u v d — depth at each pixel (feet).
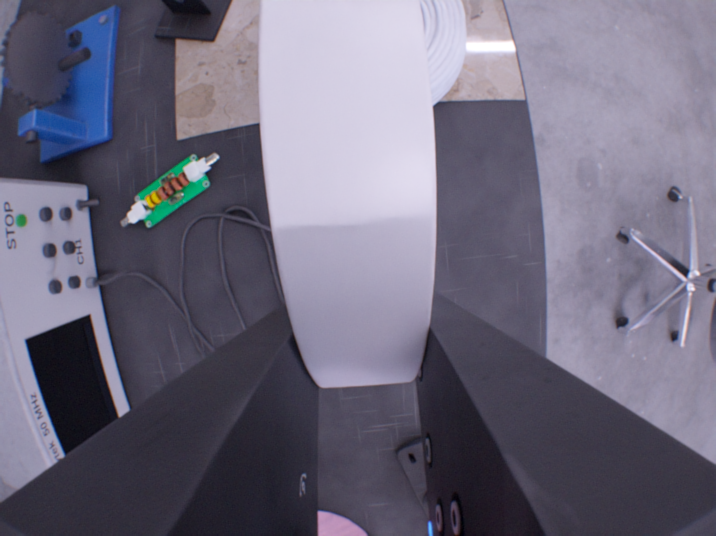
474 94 1.080
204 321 1.185
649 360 4.132
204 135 1.109
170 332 1.192
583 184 3.858
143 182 1.128
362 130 0.170
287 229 0.187
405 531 1.294
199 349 1.182
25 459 0.711
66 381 0.885
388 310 0.216
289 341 0.227
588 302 4.032
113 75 1.076
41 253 0.852
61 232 0.953
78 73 1.034
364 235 0.189
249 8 1.044
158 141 1.111
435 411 0.217
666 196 3.848
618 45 3.602
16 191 0.742
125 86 1.083
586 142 3.793
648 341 4.097
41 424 0.730
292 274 0.199
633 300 4.026
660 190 3.841
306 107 0.167
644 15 3.505
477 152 1.110
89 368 1.014
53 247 0.884
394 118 0.169
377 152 0.174
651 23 3.517
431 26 0.885
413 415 1.220
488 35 1.051
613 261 3.967
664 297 3.491
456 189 1.126
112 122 1.100
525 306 1.170
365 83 0.165
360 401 1.214
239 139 1.111
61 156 1.101
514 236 1.142
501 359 0.166
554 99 3.737
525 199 1.126
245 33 1.057
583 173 3.842
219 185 1.129
